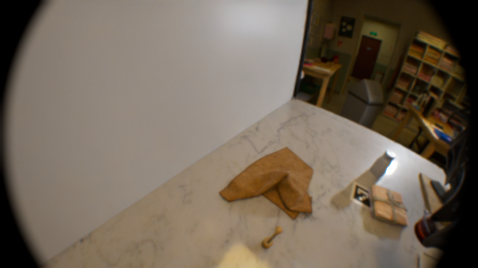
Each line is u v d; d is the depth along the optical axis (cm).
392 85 215.5
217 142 47.7
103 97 18.4
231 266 22.2
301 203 32.0
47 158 13.2
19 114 8.4
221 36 30.6
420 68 151.1
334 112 240.0
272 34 44.2
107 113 19.9
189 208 31.7
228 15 28.9
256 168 41.9
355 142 52.7
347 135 56.6
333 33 226.0
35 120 10.6
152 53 21.6
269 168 42.0
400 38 170.8
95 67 15.6
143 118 25.7
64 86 12.9
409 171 37.8
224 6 26.8
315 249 23.9
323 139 54.0
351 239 24.2
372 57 470.8
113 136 22.1
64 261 15.1
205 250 24.4
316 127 60.8
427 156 63.8
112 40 15.7
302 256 23.1
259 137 54.1
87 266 16.5
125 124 23.3
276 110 72.0
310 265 21.4
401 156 44.9
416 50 145.7
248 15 33.0
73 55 12.3
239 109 49.1
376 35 408.7
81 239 20.4
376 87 128.8
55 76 11.4
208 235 27.0
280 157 45.6
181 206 32.0
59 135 14.3
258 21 36.7
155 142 30.1
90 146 19.1
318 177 39.3
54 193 14.9
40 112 11.0
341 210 30.4
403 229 22.4
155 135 29.4
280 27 45.7
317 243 24.8
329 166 42.6
